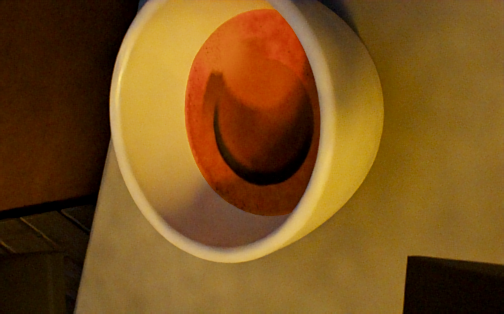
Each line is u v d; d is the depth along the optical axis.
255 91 0.159
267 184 0.159
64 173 1.419
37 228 1.275
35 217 1.315
